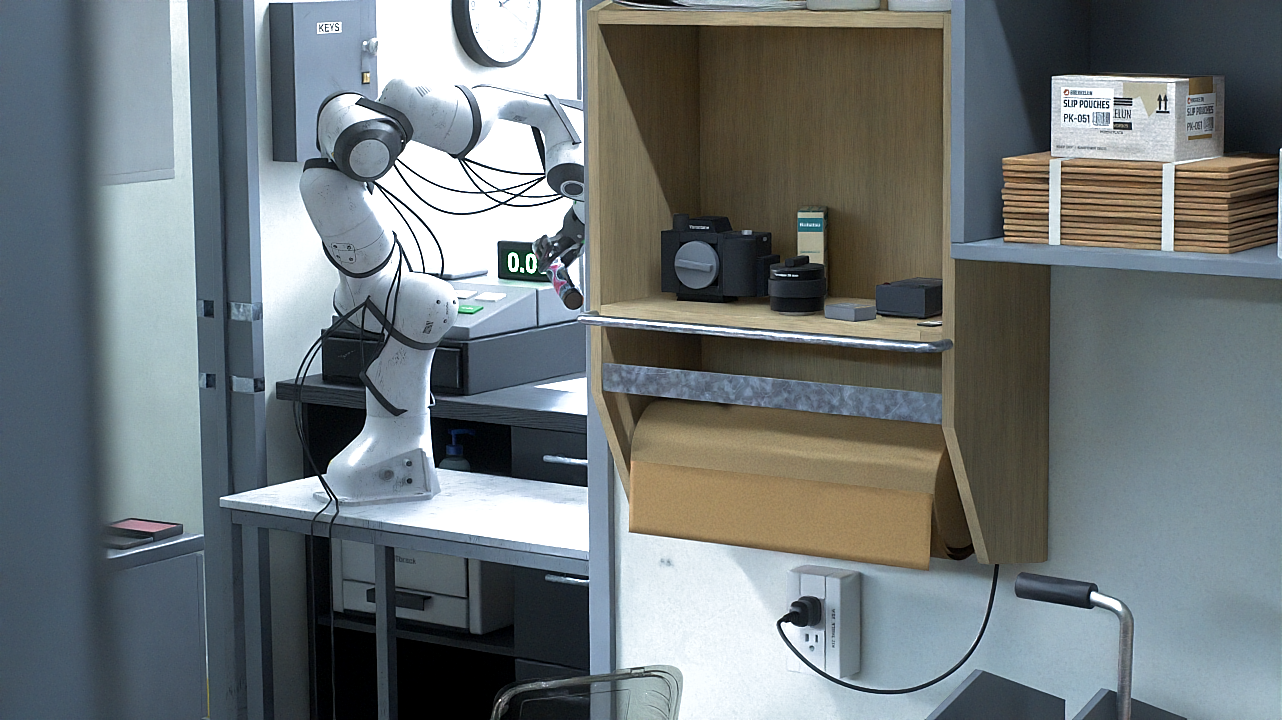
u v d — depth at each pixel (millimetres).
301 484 5286
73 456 224
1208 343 3166
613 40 3341
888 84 3340
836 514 3254
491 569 5603
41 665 229
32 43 222
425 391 5157
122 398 6766
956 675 3398
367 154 4897
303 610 5828
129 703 4544
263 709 5737
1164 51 3107
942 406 3117
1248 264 2789
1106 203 2911
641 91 3392
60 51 220
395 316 5083
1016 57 3025
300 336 5761
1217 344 3160
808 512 3275
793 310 3238
